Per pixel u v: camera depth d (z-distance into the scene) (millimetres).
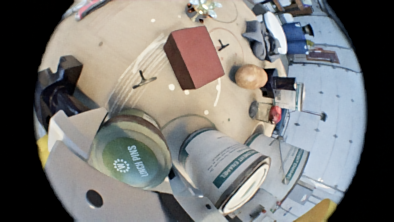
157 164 89
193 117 179
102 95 100
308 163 1147
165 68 140
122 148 70
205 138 158
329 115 1017
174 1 111
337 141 638
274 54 220
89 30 54
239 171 87
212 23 158
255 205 1590
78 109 53
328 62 1063
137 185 80
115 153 66
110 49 90
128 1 71
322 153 929
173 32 88
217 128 211
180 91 159
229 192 75
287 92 261
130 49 107
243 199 111
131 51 109
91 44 68
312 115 1464
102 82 96
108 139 63
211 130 184
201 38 104
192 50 103
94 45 72
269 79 223
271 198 1424
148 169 85
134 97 126
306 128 1519
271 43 190
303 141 1478
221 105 205
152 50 124
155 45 124
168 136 162
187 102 168
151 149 84
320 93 1344
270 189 163
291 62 2299
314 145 1193
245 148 121
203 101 182
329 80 1074
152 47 122
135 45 109
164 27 121
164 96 148
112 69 101
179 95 159
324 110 1176
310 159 1146
